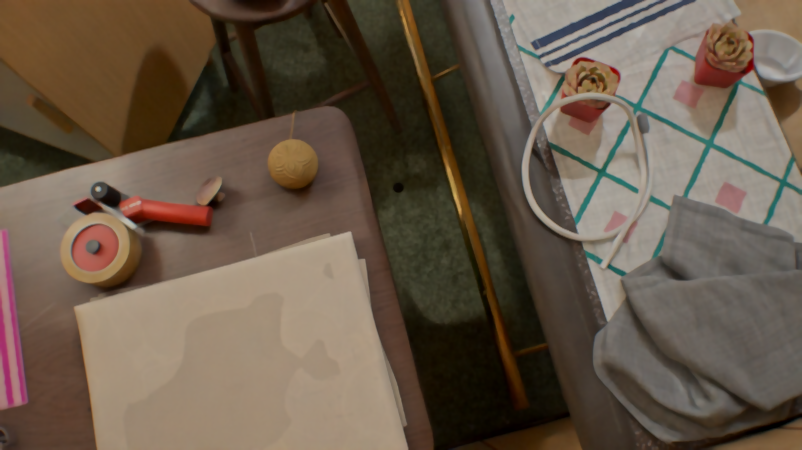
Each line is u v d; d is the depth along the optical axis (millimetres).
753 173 763
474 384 1749
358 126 1942
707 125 780
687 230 738
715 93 790
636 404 700
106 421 1008
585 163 770
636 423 698
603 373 702
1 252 1099
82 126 1414
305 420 1008
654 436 694
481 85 797
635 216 746
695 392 695
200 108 1966
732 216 748
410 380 1035
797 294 710
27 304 1076
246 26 1276
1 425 1027
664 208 755
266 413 1011
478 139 1925
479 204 1874
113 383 1022
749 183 760
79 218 1112
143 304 1053
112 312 1047
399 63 1992
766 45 985
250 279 1064
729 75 751
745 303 704
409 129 1937
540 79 799
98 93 1428
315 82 1981
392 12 2036
